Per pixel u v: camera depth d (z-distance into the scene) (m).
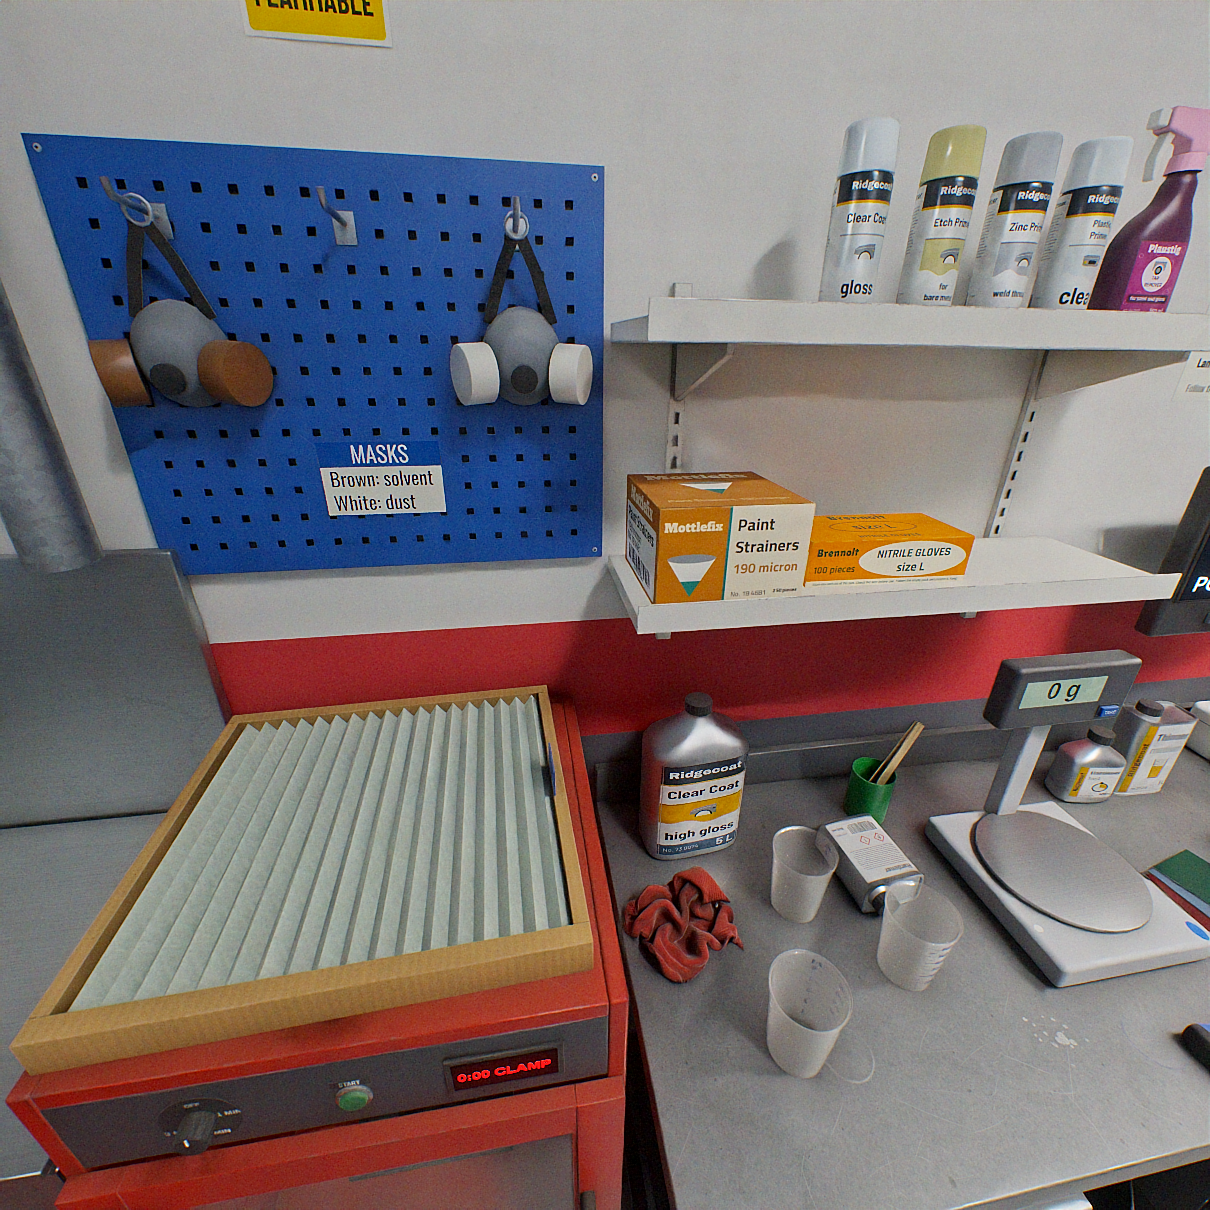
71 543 0.696
